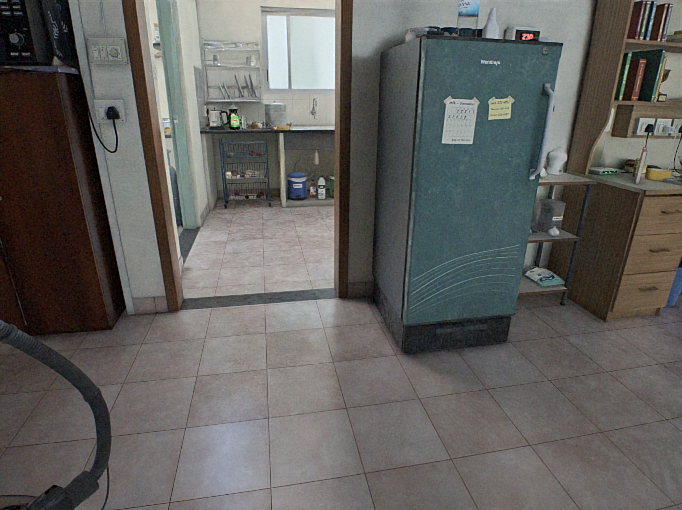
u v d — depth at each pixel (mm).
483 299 1861
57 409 1545
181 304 2366
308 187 5074
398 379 1751
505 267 1822
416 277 1751
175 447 1389
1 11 1501
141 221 2086
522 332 2115
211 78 4428
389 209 1966
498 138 1597
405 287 1799
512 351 1953
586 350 1961
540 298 2484
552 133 2350
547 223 2287
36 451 1354
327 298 2460
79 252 1905
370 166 2215
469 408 1586
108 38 1750
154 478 1271
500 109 1556
